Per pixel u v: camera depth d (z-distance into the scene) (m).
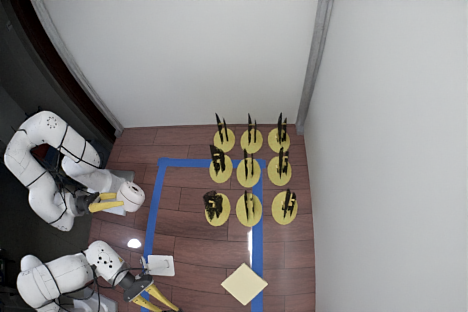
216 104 0.721
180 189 0.673
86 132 1.265
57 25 0.309
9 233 0.896
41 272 0.144
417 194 0.158
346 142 0.369
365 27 0.244
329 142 0.475
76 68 0.476
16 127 0.801
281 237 0.578
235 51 0.522
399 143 0.198
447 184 0.114
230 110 0.751
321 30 0.427
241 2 0.389
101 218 0.592
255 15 0.422
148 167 0.722
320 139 0.553
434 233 0.120
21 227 1.023
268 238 0.578
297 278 0.501
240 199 0.651
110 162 0.736
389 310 0.145
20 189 1.319
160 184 0.682
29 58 0.516
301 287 0.483
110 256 0.298
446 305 0.067
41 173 0.274
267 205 0.639
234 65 0.566
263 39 0.486
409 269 0.141
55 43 0.341
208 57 0.537
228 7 0.400
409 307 0.114
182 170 0.714
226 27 0.452
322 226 0.498
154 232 0.582
